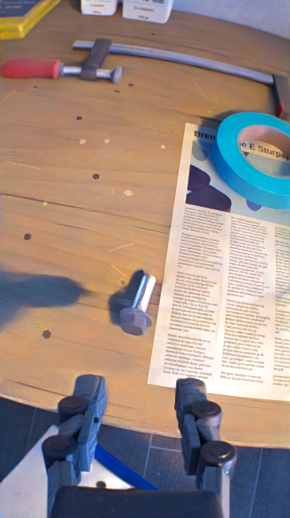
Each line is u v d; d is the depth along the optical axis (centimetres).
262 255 33.8
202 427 12.7
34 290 29.8
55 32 48.8
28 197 34.0
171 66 46.2
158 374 28.0
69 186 34.9
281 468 96.3
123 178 36.0
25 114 39.0
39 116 39.0
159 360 28.5
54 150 36.8
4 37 46.8
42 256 31.3
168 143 38.9
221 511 5.4
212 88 44.8
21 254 31.1
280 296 32.2
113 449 95.1
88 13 52.6
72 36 48.3
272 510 89.7
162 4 49.1
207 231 34.3
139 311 27.4
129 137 38.7
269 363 29.3
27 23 46.4
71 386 26.8
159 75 44.8
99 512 5.2
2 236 31.7
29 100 40.2
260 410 27.5
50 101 40.3
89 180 35.4
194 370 28.4
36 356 27.5
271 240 34.7
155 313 30.2
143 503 5.5
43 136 37.5
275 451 98.7
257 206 36.4
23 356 27.3
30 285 30.0
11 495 36.4
